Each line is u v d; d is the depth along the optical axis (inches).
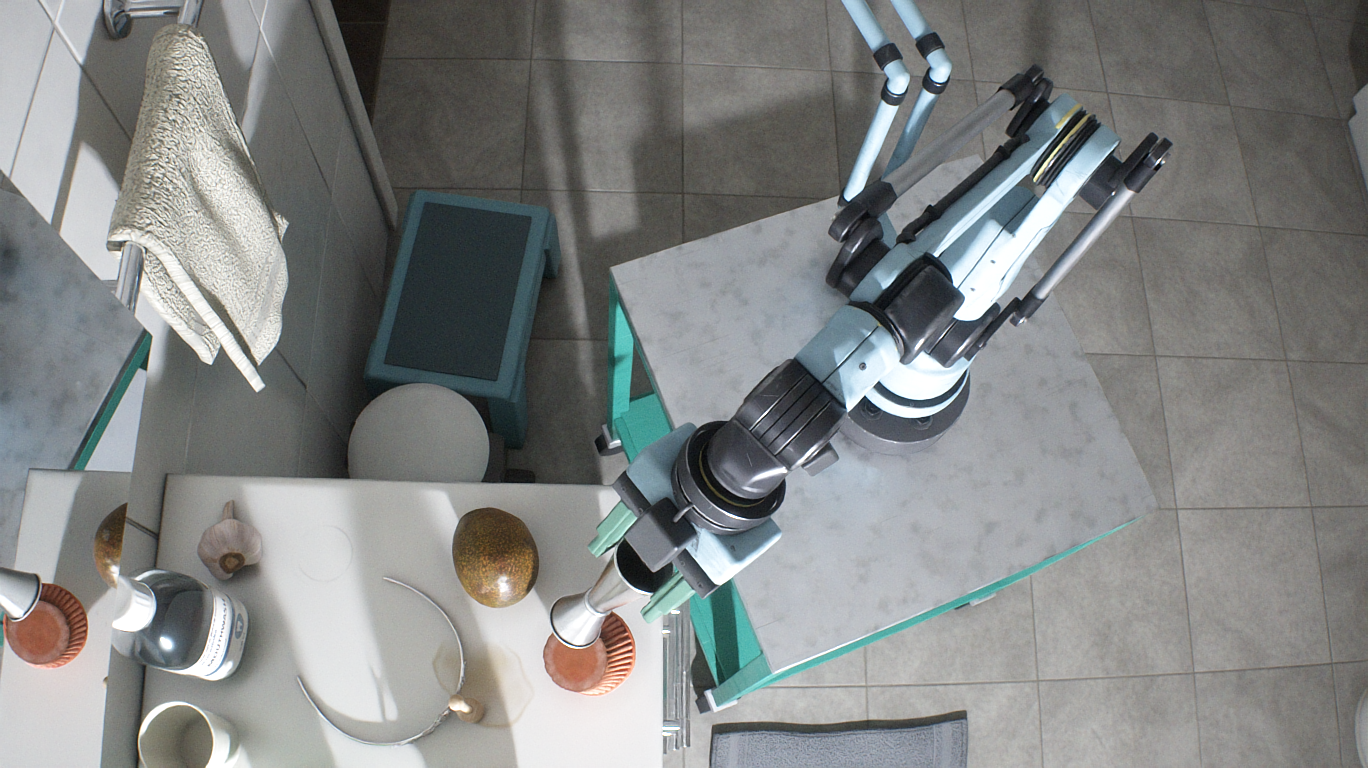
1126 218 83.19
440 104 82.51
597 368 76.18
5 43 25.66
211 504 37.86
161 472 37.98
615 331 53.77
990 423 47.78
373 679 36.28
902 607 44.84
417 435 61.60
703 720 68.79
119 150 33.46
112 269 33.46
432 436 61.67
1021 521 46.37
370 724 35.77
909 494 46.47
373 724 35.78
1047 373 48.76
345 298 66.13
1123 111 86.68
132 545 35.34
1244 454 77.20
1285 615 73.26
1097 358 78.95
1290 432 78.06
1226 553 74.57
